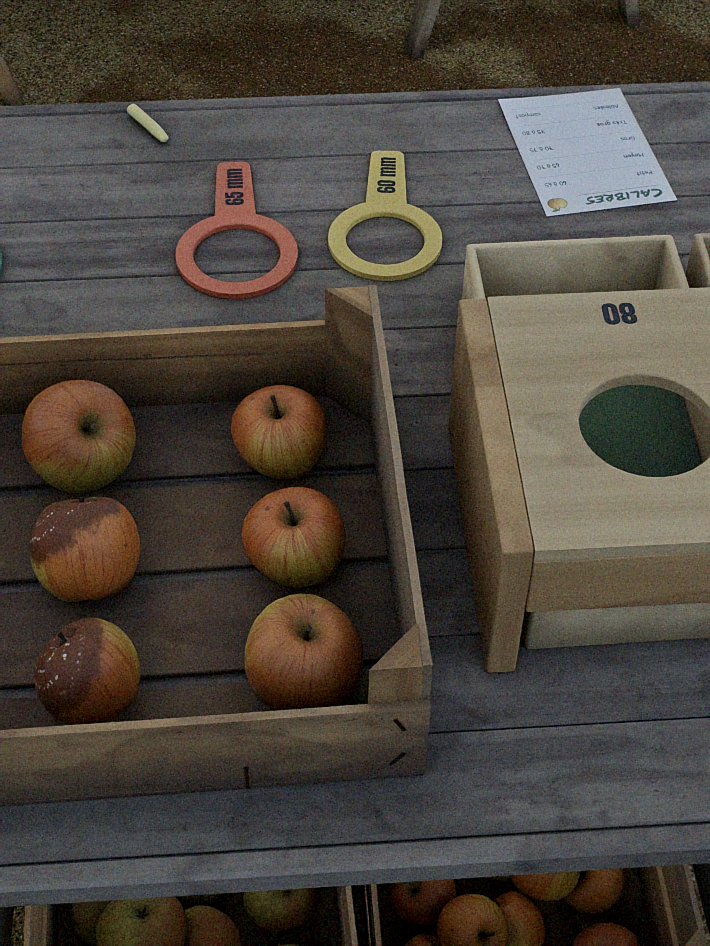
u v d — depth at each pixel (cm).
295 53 264.0
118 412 98.1
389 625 95.0
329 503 94.4
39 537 92.2
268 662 86.9
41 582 93.4
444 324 112.8
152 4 273.2
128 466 103.0
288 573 93.3
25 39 266.0
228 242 118.3
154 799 87.7
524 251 109.5
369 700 83.2
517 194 122.3
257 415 99.1
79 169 123.8
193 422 105.7
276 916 157.4
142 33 267.4
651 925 161.5
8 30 267.6
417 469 103.9
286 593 96.5
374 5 273.6
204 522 100.0
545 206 121.3
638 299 97.4
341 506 101.0
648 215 120.8
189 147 125.8
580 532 85.3
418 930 162.3
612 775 89.0
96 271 116.1
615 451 103.8
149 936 148.8
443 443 105.3
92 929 155.7
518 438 89.8
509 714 91.5
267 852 85.6
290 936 161.8
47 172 123.6
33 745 82.7
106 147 125.7
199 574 98.0
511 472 88.1
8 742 82.3
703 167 124.7
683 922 148.5
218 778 87.0
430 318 113.2
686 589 88.2
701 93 131.1
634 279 112.4
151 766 85.4
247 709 91.0
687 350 94.5
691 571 86.9
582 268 111.1
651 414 106.0
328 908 163.8
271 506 94.0
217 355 103.7
